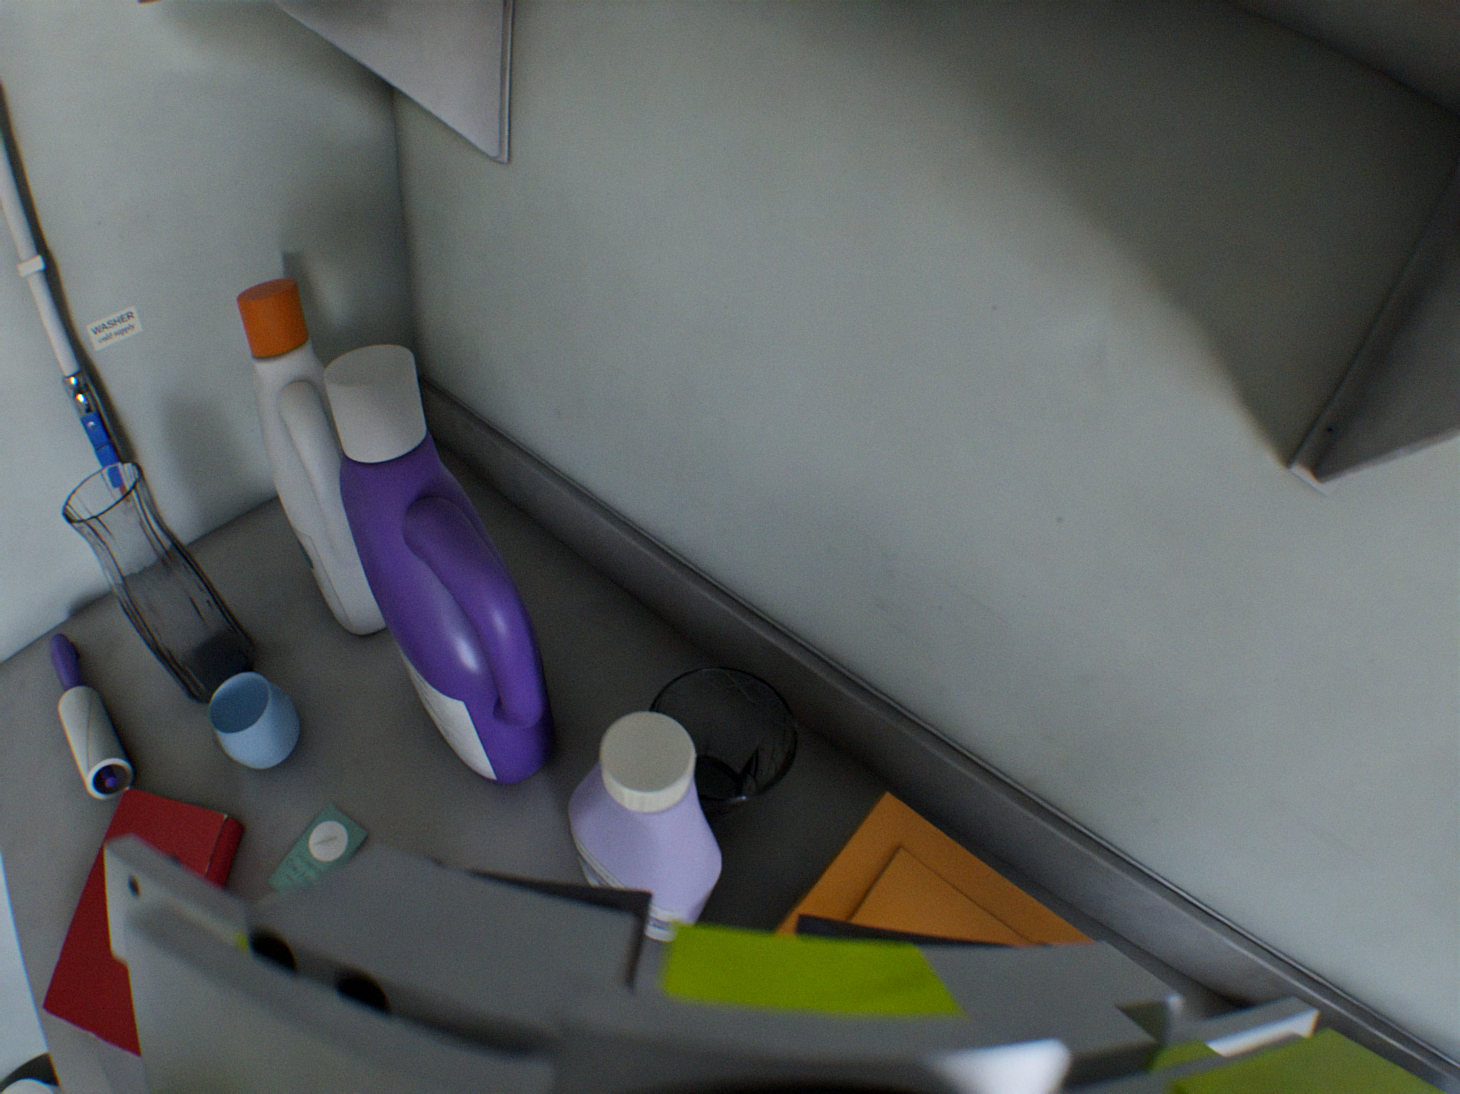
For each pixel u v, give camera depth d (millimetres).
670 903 247
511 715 294
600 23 270
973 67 184
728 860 372
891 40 196
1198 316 181
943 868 280
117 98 226
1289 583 197
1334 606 184
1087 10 144
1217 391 189
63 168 220
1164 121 151
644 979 305
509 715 296
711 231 309
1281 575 199
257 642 420
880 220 248
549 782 393
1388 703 175
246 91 313
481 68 317
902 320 269
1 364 243
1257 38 111
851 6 196
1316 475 166
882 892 266
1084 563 266
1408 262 112
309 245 451
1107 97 160
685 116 277
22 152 185
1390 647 168
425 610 278
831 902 261
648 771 203
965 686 356
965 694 359
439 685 296
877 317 276
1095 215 189
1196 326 183
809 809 409
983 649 333
